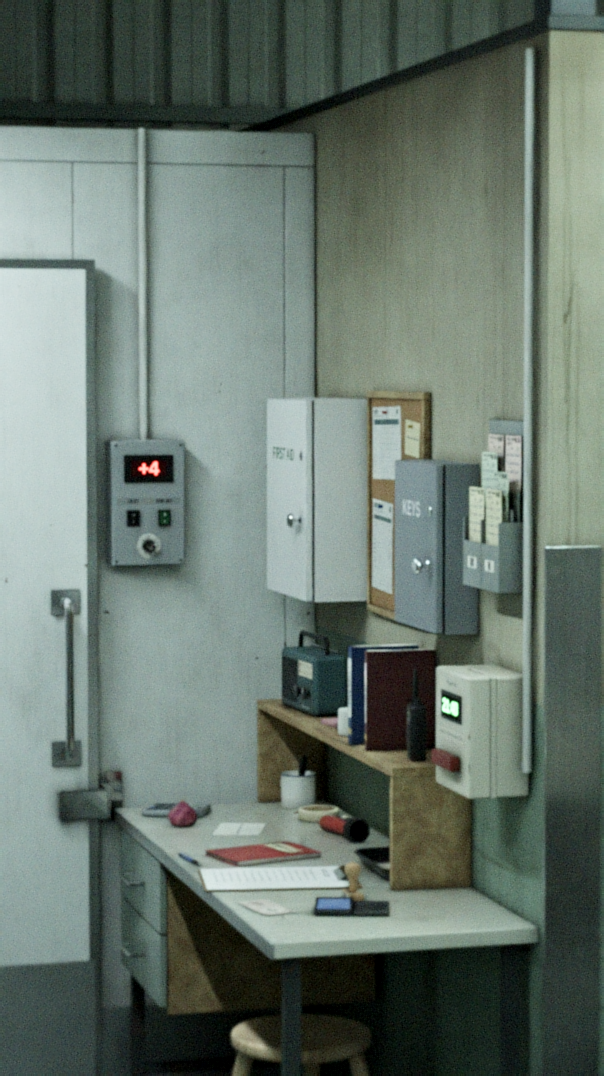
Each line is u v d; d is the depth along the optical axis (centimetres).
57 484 606.1
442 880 521.0
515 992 486.9
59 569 607.4
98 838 613.7
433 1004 548.9
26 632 606.3
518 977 486.8
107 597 619.8
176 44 828.4
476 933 482.0
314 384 629.9
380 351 577.7
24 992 611.3
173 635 624.6
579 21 472.3
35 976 611.8
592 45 473.9
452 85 525.7
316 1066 550.4
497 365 502.3
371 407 581.0
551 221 473.9
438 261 536.5
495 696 485.3
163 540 615.3
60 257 611.7
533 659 485.7
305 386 629.3
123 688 622.2
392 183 566.7
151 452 613.2
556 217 474.1
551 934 481.8
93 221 613.3
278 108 834.5
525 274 479.6
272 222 624.6
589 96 474.3
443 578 529.7
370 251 583.8
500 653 503.6
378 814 585.7
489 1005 513.8
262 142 622.7
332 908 495.3
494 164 501.9
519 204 488.6
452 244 527.5
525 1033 493.8
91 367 606.2
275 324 626.4
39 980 612.1
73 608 603.6
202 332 621.8
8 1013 610.7
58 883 612.0
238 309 623.8
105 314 615.4
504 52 495.2
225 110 829.9
